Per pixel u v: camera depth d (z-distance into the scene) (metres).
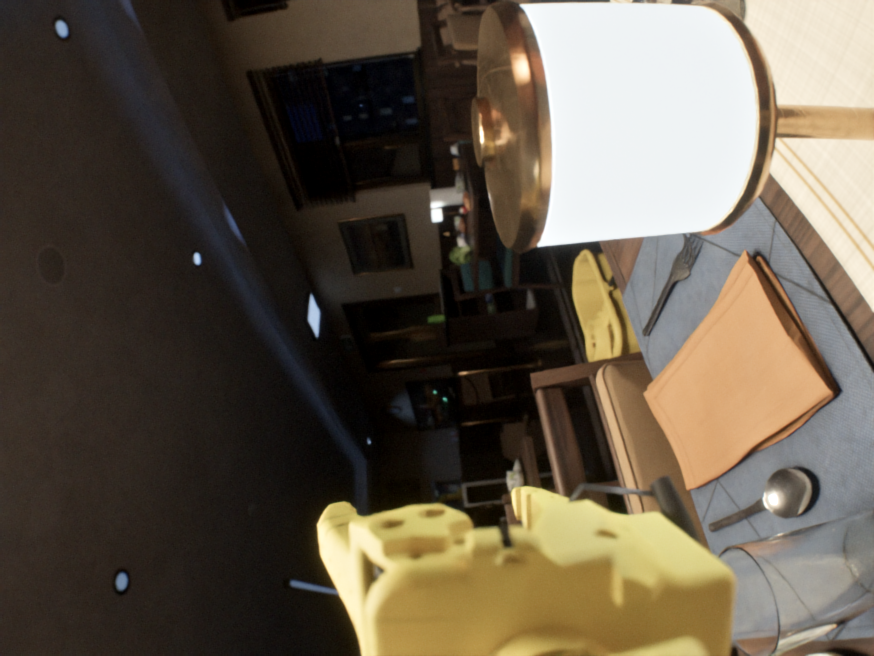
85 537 1.649
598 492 1.394
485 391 6.753
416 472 8.334
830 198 0.248
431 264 5.052
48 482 1.517
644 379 0.657
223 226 3.402
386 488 8.184
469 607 0.066
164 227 2.675
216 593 2.603
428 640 0.065
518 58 0.109
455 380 7.077
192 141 2.659
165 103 2.427
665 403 0.484
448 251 4.889
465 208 3.011
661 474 0.562
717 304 0.388
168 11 2.329
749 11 0.285
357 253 4.798
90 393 1.868
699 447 0.433
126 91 2.290
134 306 2.300
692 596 0.065
